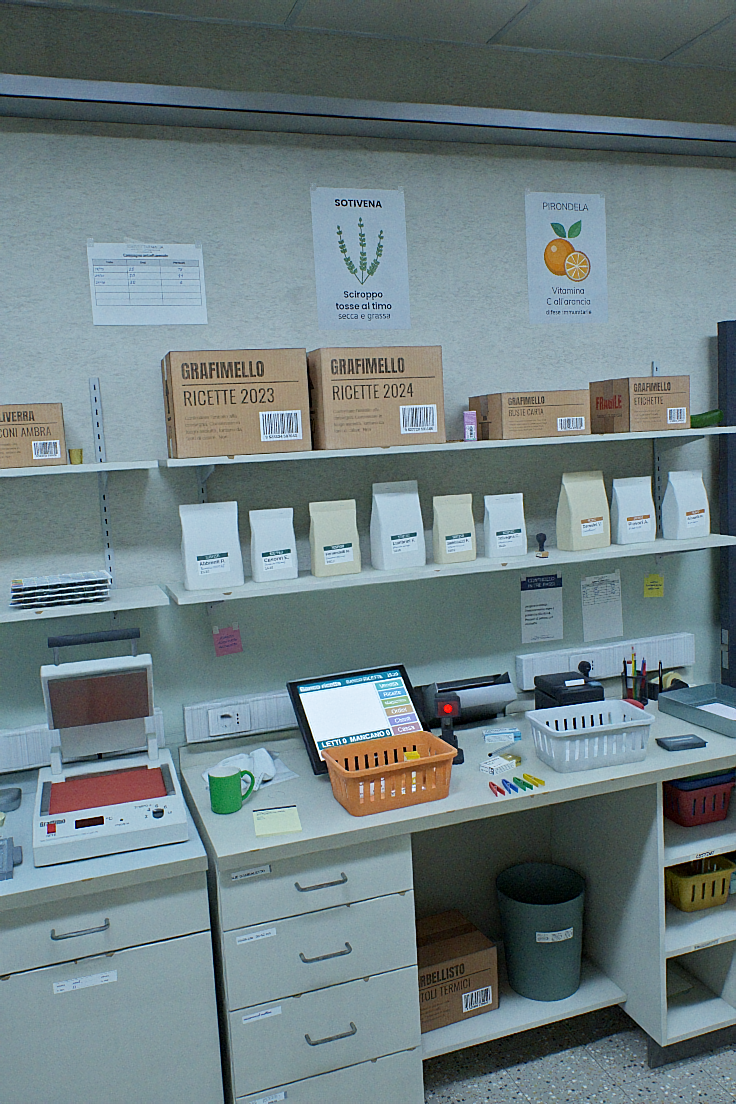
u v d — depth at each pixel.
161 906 2.034
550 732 2.375
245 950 2.087
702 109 2.975
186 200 2.473
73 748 2.359
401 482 2.598
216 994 2.264
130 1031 2.037
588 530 2.757
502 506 2.704
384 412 2.433
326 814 2.220
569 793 2.307
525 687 2.893
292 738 2.692
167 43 2.422
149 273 2.458
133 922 2.017
